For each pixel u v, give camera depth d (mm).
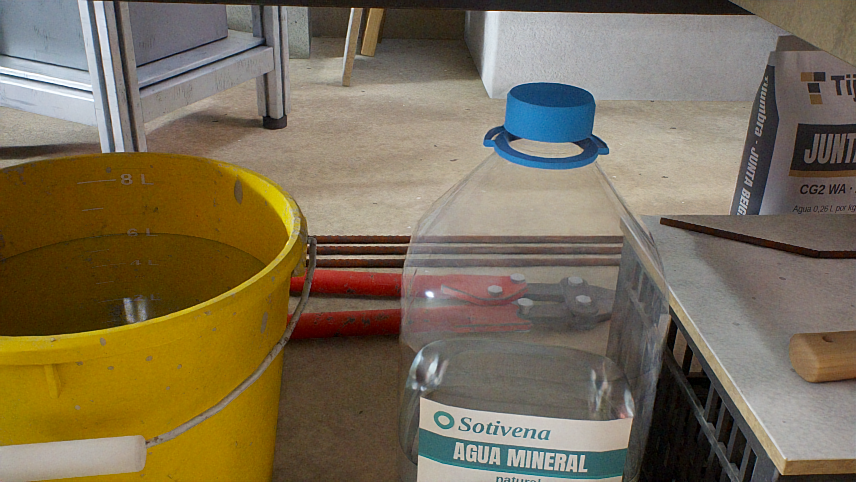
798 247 659
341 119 1457
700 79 1607
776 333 558
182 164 654
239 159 1277
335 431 731
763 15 536
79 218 658
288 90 1392
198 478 530
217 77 1217
